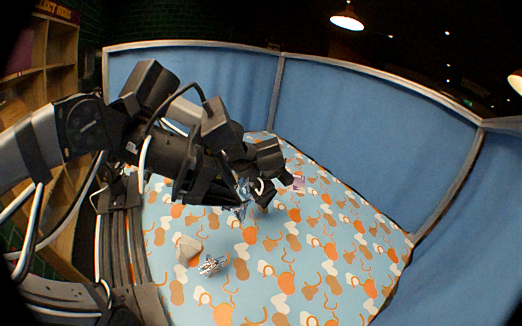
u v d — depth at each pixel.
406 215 0.619
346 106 0.800
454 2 0.494
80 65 0.776
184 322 0.256
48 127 0.053
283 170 0.514
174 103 0.328
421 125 0.512
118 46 0.462
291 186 0.794
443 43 1.487
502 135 0.149
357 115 0.759
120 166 0.401
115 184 0.436
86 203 0.900
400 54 3.509
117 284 0.238
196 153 0.205
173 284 0.334
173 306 0.282
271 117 1.249
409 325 0.149
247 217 0.600
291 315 0.326
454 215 0.337
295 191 0.768
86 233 0.761
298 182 0.829
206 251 0.451
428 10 0.975
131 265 0.328
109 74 0.525
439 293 0.145
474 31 0.608
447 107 0.403
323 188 0.822
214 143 0.167
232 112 1.104
